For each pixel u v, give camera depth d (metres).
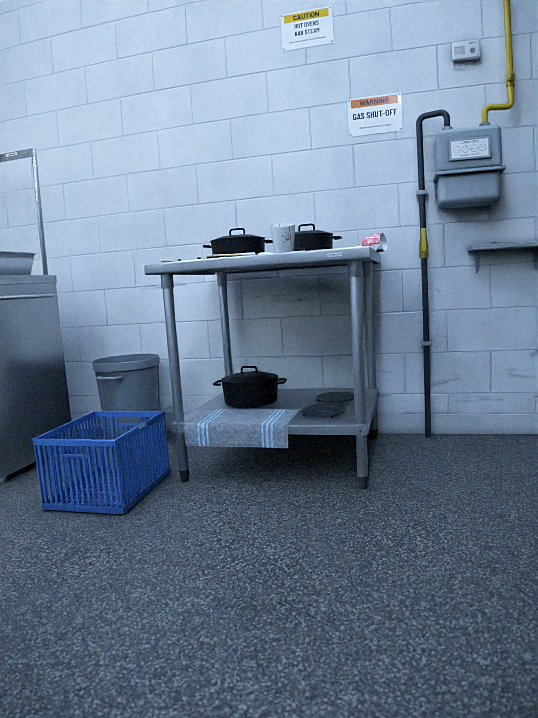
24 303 2.371
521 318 2.391
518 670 0.985
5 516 1.878
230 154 2.624
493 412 2.483
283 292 2.659
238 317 2.739
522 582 1.279
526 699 0.912
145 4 2.619
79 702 0.975
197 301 2.784
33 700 0.982
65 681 1.034
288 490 1.983
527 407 2.440
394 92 2.386
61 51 2.775
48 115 2.850
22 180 2.950
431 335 2.506
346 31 2.398
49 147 2.876
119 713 0.945
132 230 2.820
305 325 2.655
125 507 1.851
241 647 1.118
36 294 2.370
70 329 3.009
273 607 1.257
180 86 2.637
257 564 1.462
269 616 1.222
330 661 1.057
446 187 2.226
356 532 1.613
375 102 2.411
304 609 1.241
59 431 2.023
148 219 2.787
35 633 1.194
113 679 1.036
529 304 2.373
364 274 2.443
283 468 2.226
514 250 2.356
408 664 1.031
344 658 1.063
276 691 0.984
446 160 2.200
